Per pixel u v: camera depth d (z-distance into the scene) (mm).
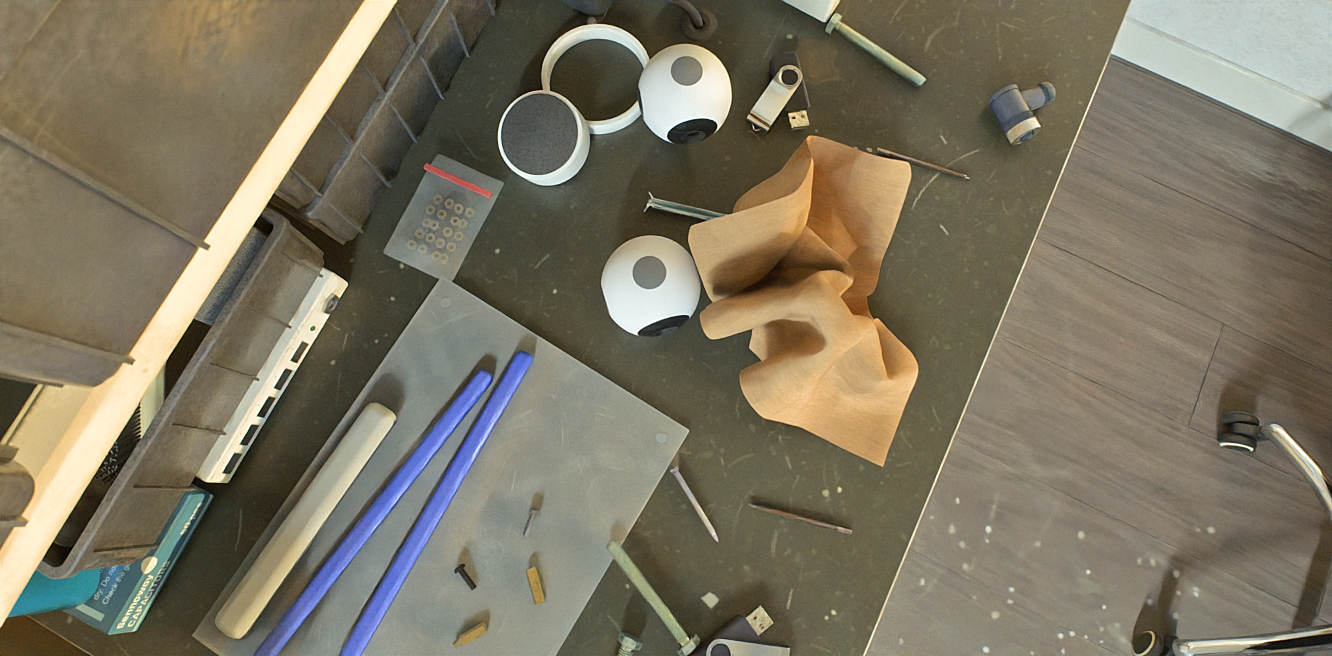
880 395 468
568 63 529
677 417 477
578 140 486
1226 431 1225
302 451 472
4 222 145
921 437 475
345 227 480
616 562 458
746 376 426
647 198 508
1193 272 1282
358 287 494
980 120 521
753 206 449
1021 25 537
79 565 373
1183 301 1271
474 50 531
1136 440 1221
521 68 528
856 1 540
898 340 477
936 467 471
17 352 161
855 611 452
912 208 507
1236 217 1304
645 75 478
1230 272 1282
